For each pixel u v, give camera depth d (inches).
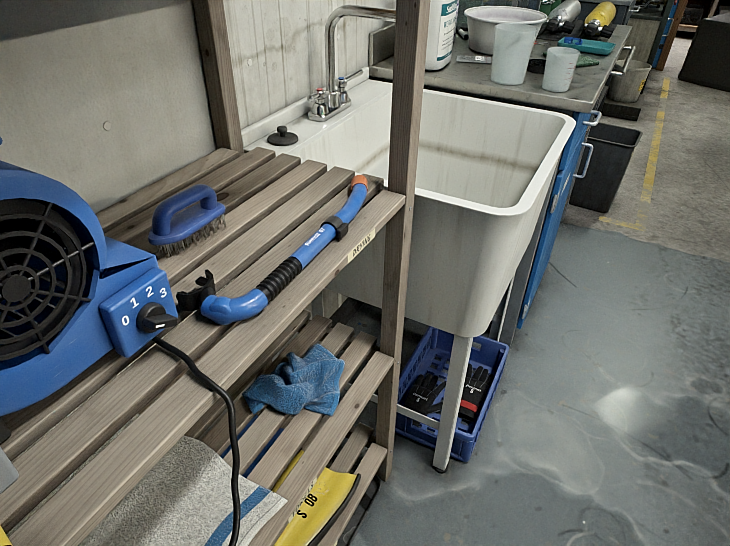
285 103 47.20
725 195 110.19
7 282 16.44
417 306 44.40
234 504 20.43
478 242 37.30
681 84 174.27
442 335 69.49
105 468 17.88
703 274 86.90
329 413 38.68
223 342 22.91
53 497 17.01
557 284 84.04
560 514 52.96
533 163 53.66
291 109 47.05
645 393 65.98
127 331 20.71
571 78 51.94
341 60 53.69
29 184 16.15
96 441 19.00
